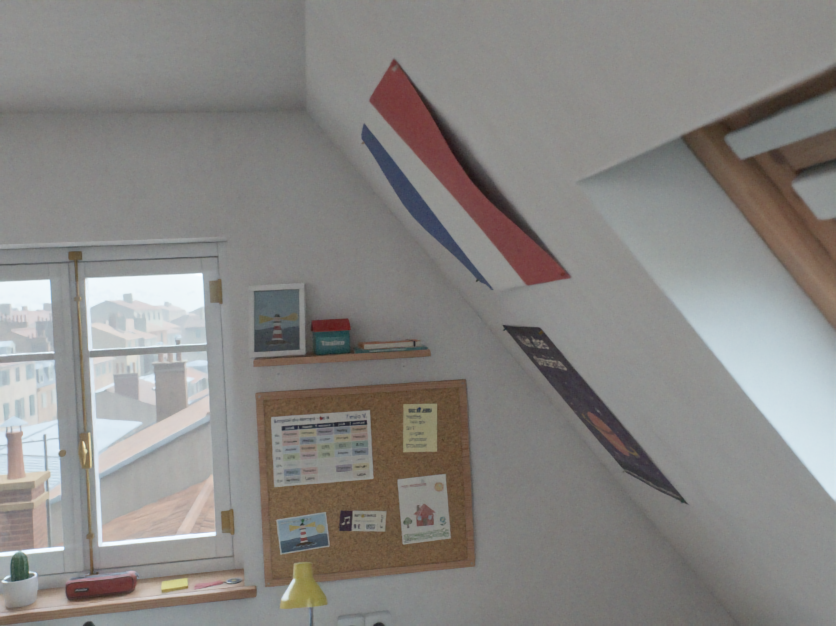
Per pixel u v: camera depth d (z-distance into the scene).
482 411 2.566
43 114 2.379
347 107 1.961
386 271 2.520
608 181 1.103
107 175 2.404
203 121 2.441
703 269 1.123
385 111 1.560
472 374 2.561
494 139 1.247
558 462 2.602
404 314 2.529
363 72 1.607
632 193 1.108
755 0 0.583
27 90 2.133
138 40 1.778
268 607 2.479
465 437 2.542
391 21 1.254
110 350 2.580
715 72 0.678
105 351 2.578
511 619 2.584
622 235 1.107
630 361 1.501
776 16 0.577
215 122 2.446
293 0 1.585
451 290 2.549
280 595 2.483
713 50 0.660
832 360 1.150
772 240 1.116
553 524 2.601
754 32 0.607
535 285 1.681
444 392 2.537
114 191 2.407
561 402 2.431
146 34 1.742
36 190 2.378
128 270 2.580
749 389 1.134
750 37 0.614
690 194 1.119
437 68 1.232
